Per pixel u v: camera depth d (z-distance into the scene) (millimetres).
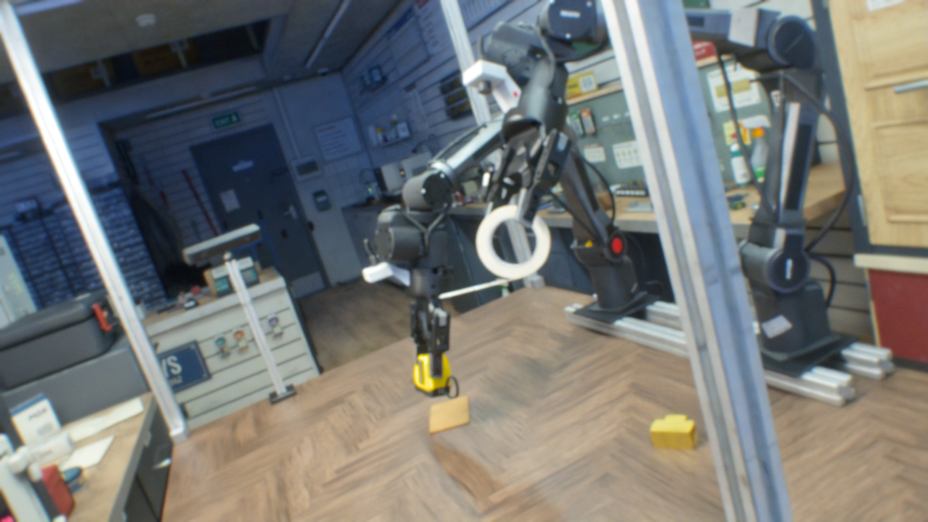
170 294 5669
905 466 601
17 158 6103
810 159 768
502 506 749
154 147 6561
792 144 763
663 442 760
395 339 4543
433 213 925
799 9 1884
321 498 901
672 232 237
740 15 726
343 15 4726
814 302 807
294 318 3655
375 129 6570
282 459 1072
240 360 3563
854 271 2036
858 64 1401
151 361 1296
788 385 791
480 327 1444
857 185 1511
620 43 223
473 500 780
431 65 4707
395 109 5890
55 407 1664
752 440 244
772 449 249
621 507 680
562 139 659
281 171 7033
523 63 719
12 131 5343
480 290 3885
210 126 6750
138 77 6465
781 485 253
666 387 906
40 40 3141
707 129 223
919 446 621
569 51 729
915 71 1292
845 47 1414
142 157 6480
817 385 747
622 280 1174
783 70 754
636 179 2625
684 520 629
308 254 7258
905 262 1459
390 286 6408
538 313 1413
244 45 6826
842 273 2081
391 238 872
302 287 7261
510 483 792
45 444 1395
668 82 215
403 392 1202
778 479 252
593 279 1187
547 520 698
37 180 6184
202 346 3480
